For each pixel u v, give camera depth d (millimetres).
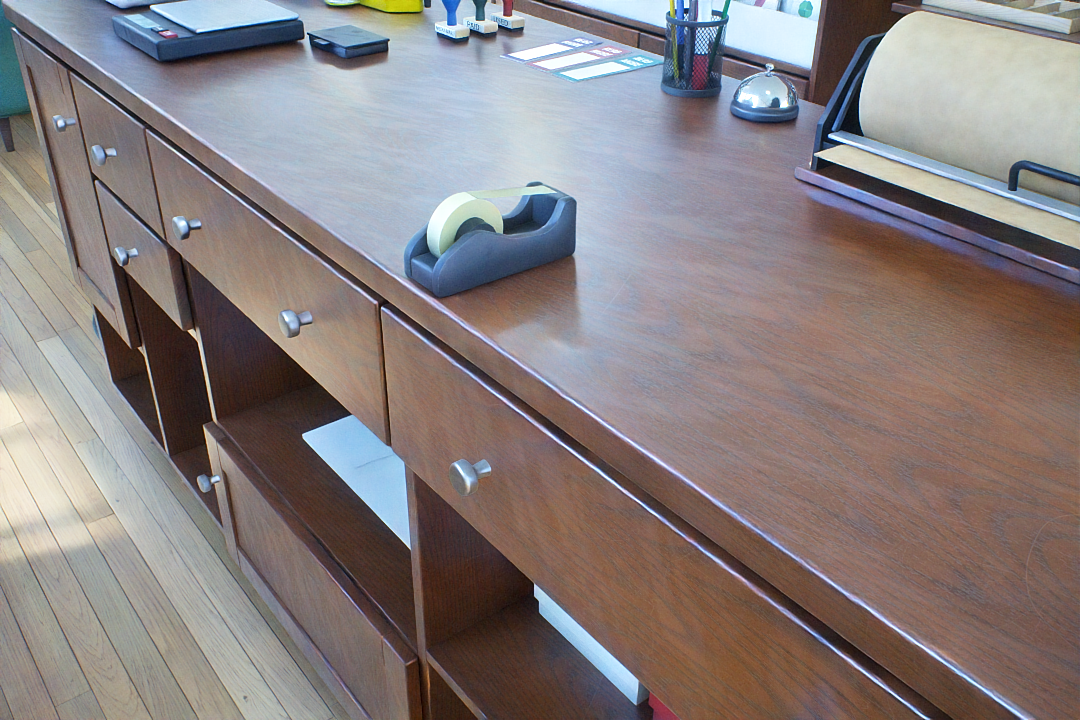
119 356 2192
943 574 572
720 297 857
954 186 940
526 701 1112
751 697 661
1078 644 529
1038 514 618
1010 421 703
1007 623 541
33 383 2422
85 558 1906
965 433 690
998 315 834
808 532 602
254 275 1182
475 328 809
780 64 2692
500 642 1184
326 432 1560
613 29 3134
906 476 649
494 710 1101
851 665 576
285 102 1307
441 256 840
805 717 623
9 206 3333
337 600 1318
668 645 721
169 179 1332
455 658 1163
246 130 1212
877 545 593
